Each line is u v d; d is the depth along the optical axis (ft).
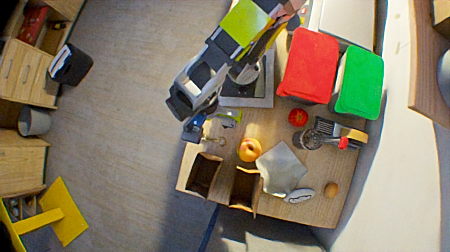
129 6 5.583
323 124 2.234
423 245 1.038
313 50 2.049
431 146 1.281
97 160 5.431
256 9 1.212
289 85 2.037
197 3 5.569
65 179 5.413
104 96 5.490
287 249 2.207
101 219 5.373
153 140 5.445
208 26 5.541
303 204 2.462
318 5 2.269
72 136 5.456
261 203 2.464
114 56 5.528
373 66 2.043
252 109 2.499
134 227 5.368
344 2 2.177
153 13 5.566
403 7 1.858
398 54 1.965
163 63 5.511
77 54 4.635
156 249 5.346
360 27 2.166
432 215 1.068
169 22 5.552
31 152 4.518
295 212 2.459
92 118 5.471
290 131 2.490
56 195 5.354
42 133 5.204
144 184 5.408
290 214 2.459
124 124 5.462
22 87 3.716
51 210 4.878
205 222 5.374
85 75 5.491
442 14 0.747
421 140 1.421
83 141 5.450
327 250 2.444
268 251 2.066
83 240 5.346
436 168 1.170
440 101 0.852
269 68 2.457
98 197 5.396
